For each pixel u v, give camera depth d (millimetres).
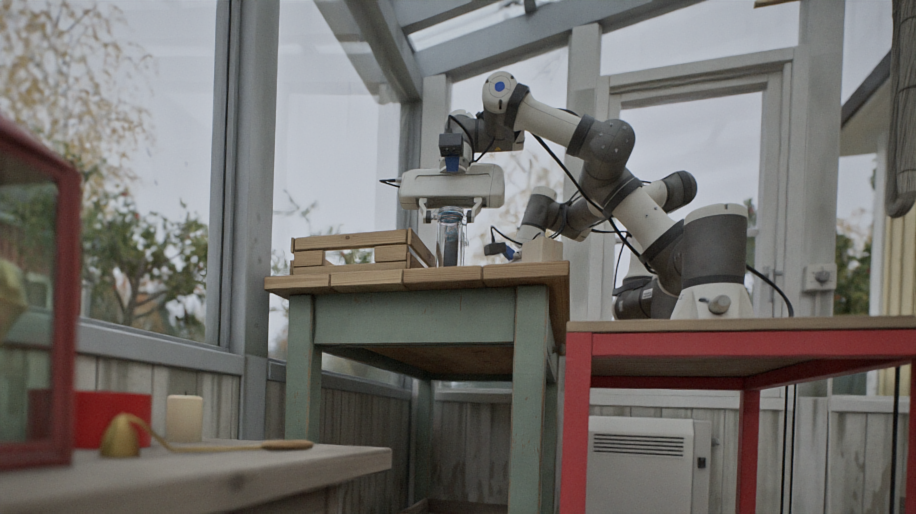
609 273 1867
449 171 970
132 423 532
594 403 1850
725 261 794
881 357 638
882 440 1604
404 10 1786
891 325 619
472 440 1990
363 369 9826
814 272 1628
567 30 1892
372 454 631
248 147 1001
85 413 500
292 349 1038
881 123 3943
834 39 1643
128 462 399
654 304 1152
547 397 1793
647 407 1805
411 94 2016
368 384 1617
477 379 1854
